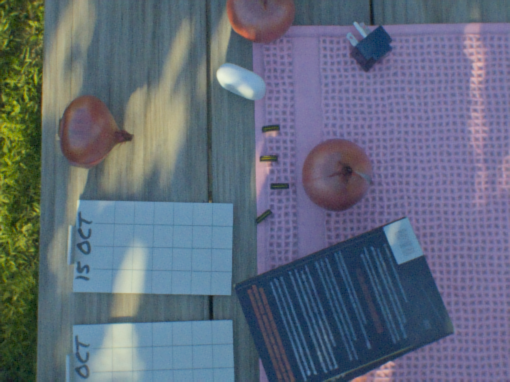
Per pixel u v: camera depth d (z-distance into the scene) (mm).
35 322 1522
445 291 712
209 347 702
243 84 692
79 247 714
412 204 723
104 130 674
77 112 664
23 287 1534
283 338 619
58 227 720
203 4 751
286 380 615
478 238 719
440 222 721
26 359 1516
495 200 724
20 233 1553
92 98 680
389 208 722
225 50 744
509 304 711
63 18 747
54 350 704
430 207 723
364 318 619
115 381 698
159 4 750
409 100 737
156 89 738
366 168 678
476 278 714
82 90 738
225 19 749
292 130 732
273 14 692
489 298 711
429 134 732
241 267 716
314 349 617
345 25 749
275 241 717
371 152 729
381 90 738
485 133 733
